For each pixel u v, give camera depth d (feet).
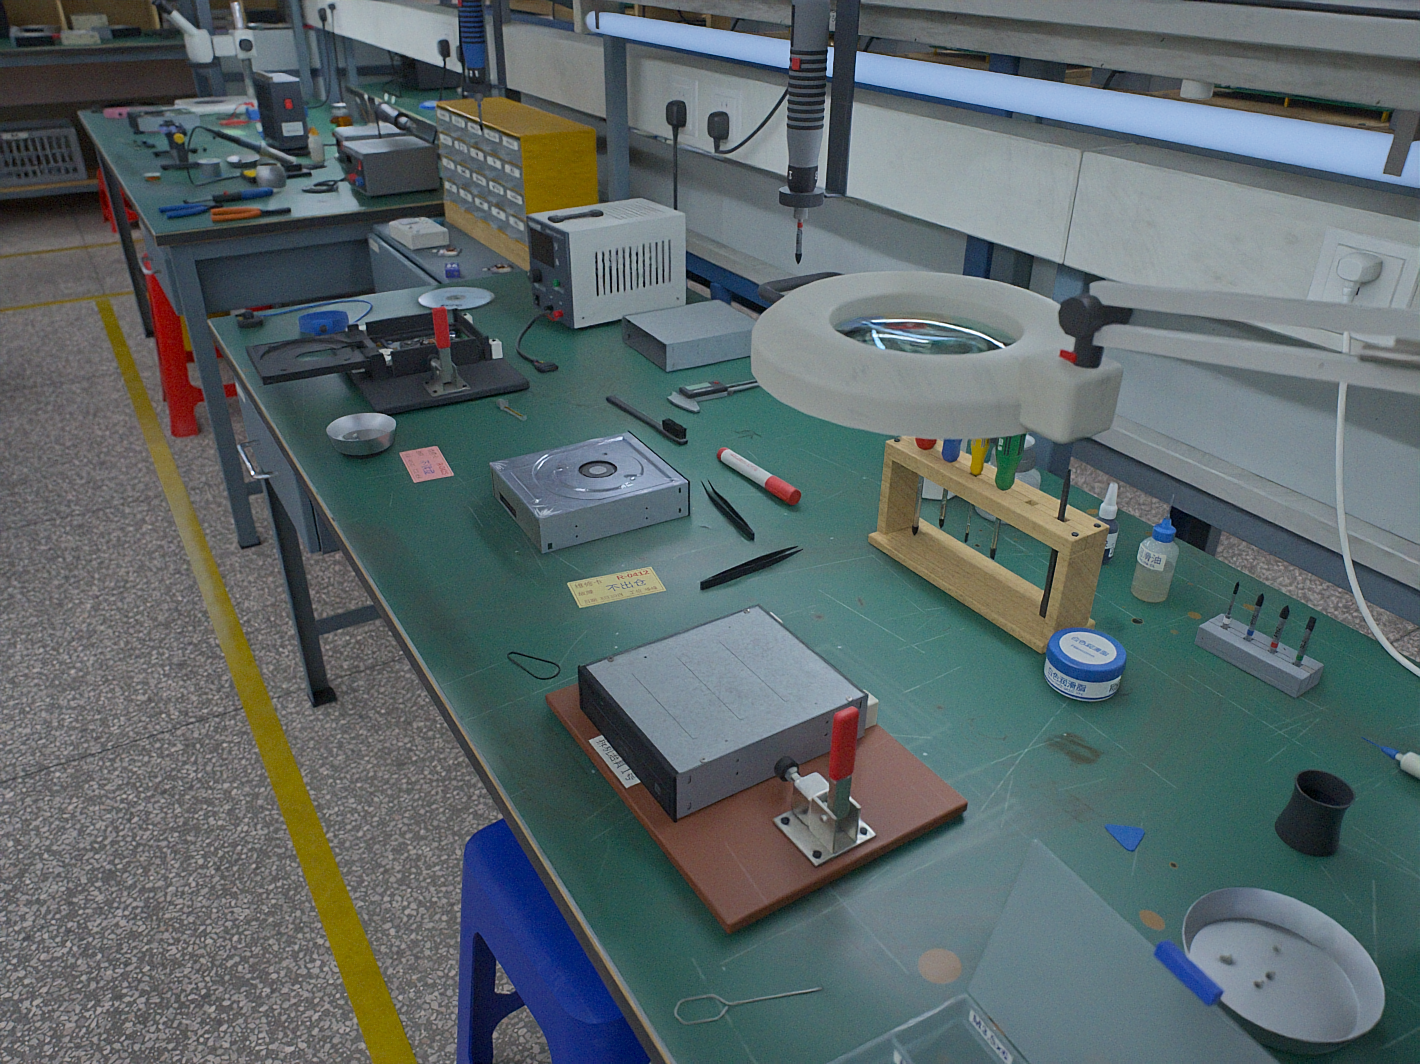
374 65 12.741
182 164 8.801
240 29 11.301
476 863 3.644
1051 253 3.886
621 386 4.820
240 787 6.074
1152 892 2.333
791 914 2.274
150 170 8.764
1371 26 1.999
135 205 7.755
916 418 2.003
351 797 6.013
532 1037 4.736
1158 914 2.282
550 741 2.744
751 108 5.234
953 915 2.275
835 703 2.608
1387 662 3.067
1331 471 3.649
